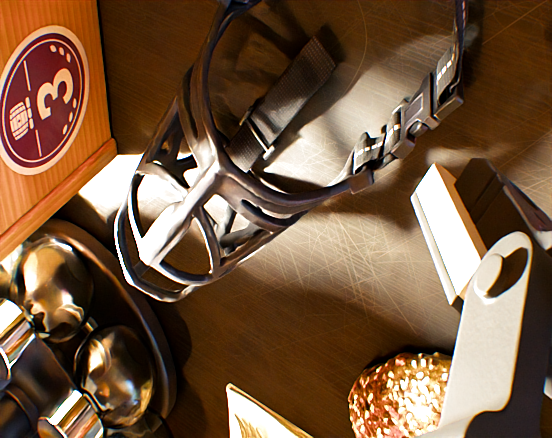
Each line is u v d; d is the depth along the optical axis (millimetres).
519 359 82
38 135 425
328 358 462
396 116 337
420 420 386
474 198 120
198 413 591
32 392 538
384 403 406
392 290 403
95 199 536
